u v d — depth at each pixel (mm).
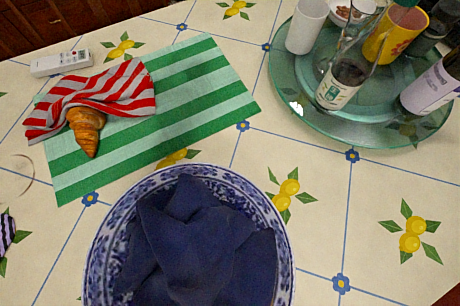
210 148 490
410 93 446
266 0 681
